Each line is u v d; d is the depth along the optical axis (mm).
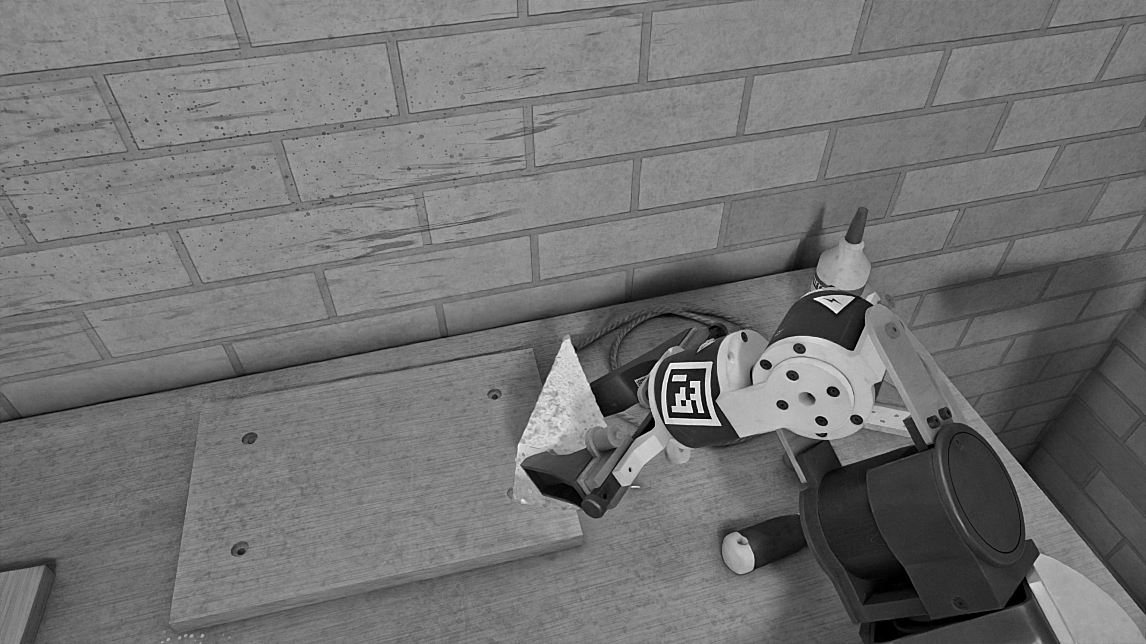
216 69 595
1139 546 1334
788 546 634
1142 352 1256
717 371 384
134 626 609
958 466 323
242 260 722
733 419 376
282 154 659
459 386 767
